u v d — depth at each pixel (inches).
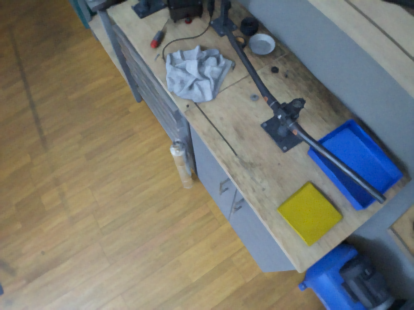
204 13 51.27
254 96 44.05
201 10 49.80
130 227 70.91
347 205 37.33
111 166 77.35
